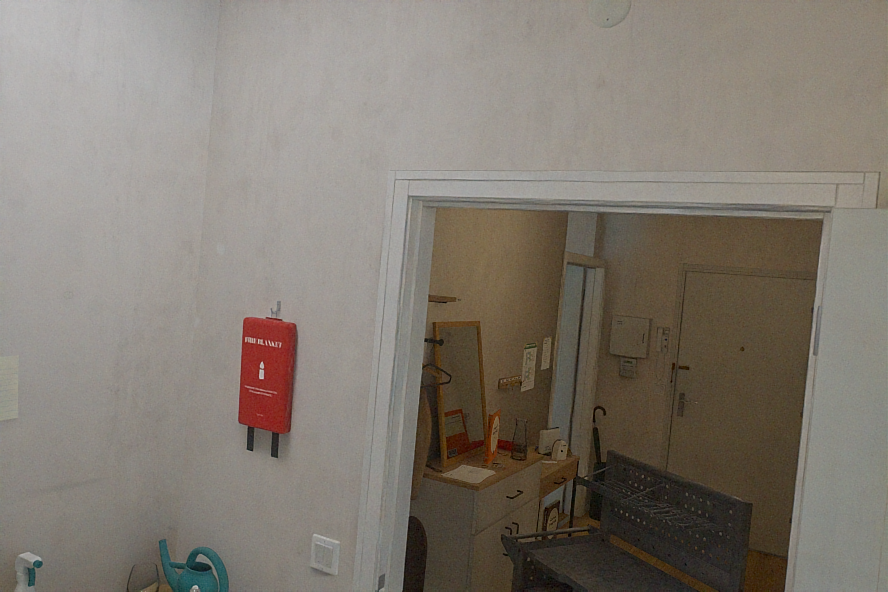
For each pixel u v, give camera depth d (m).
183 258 2.028
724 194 1.355
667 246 5.641
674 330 5.590
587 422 5.681
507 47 1.600
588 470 5.924
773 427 5.237
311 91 1.881
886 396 1.165
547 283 4.594
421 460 3.037
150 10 1.860
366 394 1.773
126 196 1.849
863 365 1.185
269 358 1.873
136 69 1.840
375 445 1.742
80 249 1.750
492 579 3.250
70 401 1.764
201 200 2.065
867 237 1.187
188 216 2.030
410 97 1.726
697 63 1.395
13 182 1.595
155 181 1.922
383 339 1.737
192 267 2.059
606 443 5.853
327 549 1.809
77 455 1.794
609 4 1.480
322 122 1.860
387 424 1.727
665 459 5.605
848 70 1.267
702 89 1.390
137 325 1.914
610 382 5.846
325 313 1.843
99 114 1.762
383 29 1.770
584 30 1.511
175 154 1.971
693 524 2.288
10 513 1.658
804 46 1.302
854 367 1.192
